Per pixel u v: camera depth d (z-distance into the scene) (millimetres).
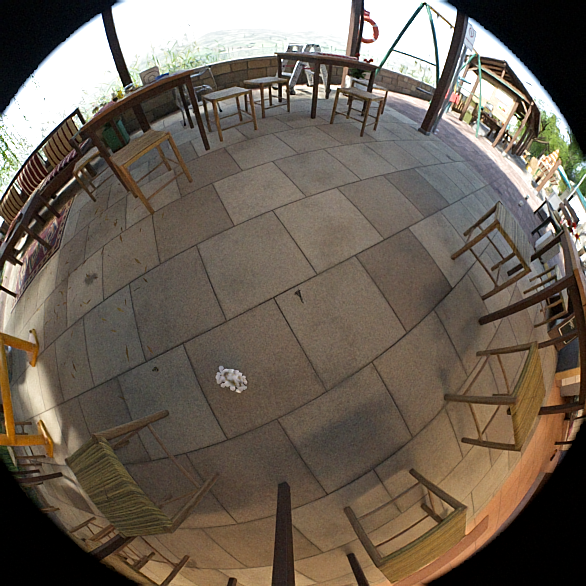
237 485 469
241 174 1018
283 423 571
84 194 1142
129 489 188
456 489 336
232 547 303
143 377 617
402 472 455
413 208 927
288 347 671
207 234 855
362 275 770
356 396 599
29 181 710
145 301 737
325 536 342
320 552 288
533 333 595
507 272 770
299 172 1016
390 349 656
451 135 1653
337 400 597
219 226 871
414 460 470
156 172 1099
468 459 405
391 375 619
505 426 415
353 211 900
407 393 588
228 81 1699
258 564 243
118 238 879
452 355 626
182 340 678
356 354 655
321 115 1405
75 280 787
